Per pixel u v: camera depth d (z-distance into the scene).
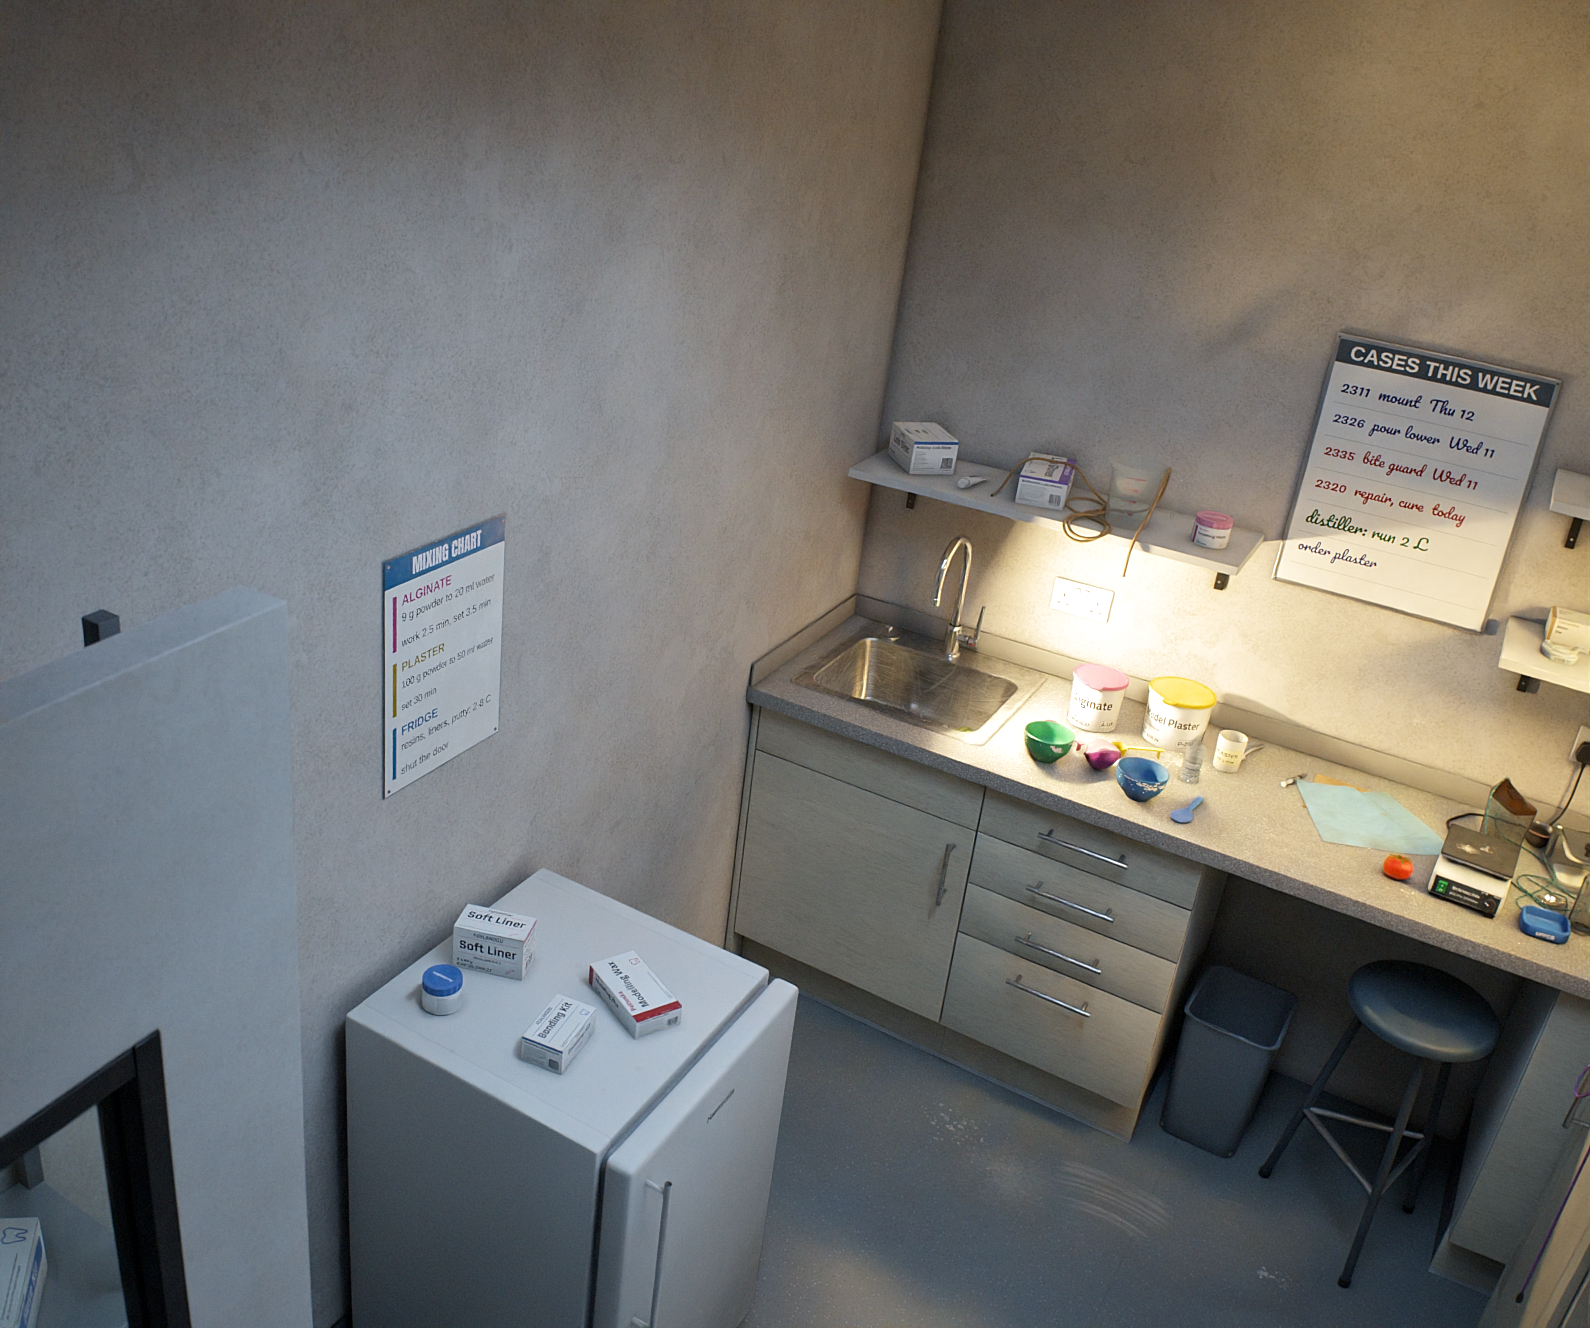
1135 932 3.204
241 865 1.017
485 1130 2.300
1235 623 3.428
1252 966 3.683
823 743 3.494
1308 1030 3.655
